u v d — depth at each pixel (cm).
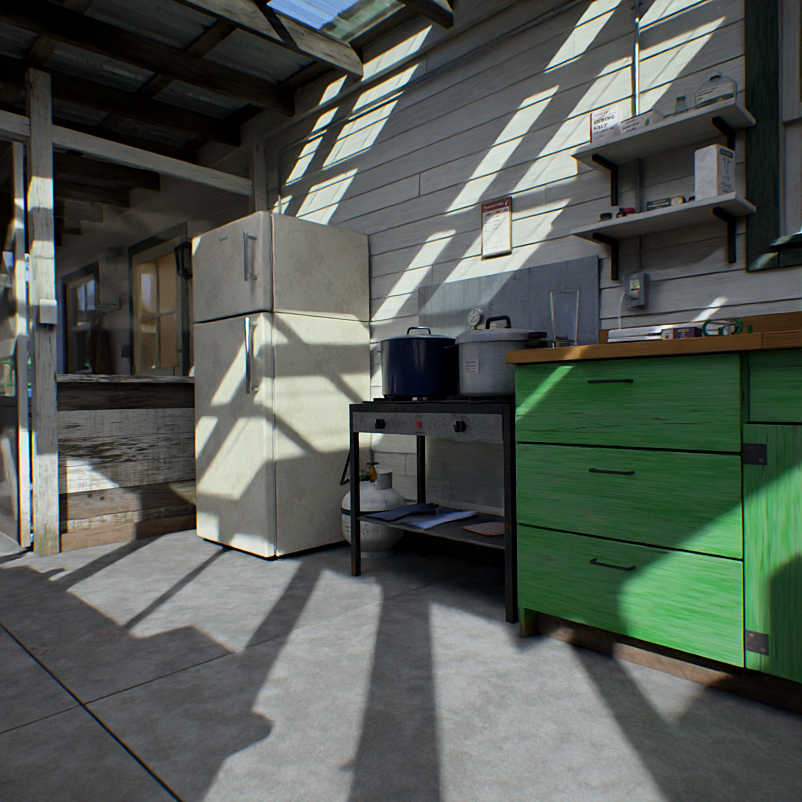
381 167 319.9
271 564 280.1
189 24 295.4
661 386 158.3
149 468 343.5
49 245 302.9
